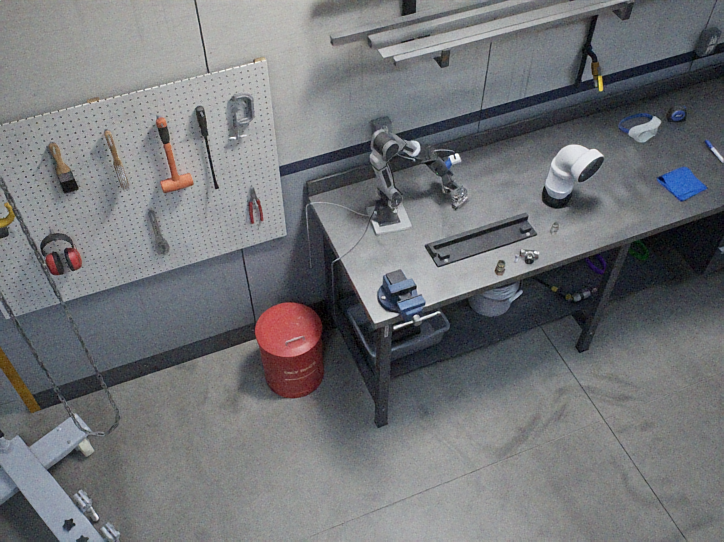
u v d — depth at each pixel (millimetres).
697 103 3638
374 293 2953
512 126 3437
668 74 3632
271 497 3405
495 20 2752
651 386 3740
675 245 3825
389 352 3142
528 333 3936
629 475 3458
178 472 3480
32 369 3446
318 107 2970
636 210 3214
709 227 3555
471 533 3300
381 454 3528
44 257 2883
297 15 2638
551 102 3462
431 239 3121
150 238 3108
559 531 3303
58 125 2567
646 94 3633
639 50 3432
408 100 3122
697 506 3367
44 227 2856
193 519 3345
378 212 3109
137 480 3458
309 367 3551
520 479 3449
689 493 3404
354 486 3434
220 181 3020
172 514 3360
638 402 3686
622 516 3341
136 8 2401
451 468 3484
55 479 3463
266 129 2917
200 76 2638
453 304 3803
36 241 2890
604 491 3412
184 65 2613
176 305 3500
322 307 3943
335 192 3288
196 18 2503
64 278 3081
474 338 3678
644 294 4085
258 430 3607
